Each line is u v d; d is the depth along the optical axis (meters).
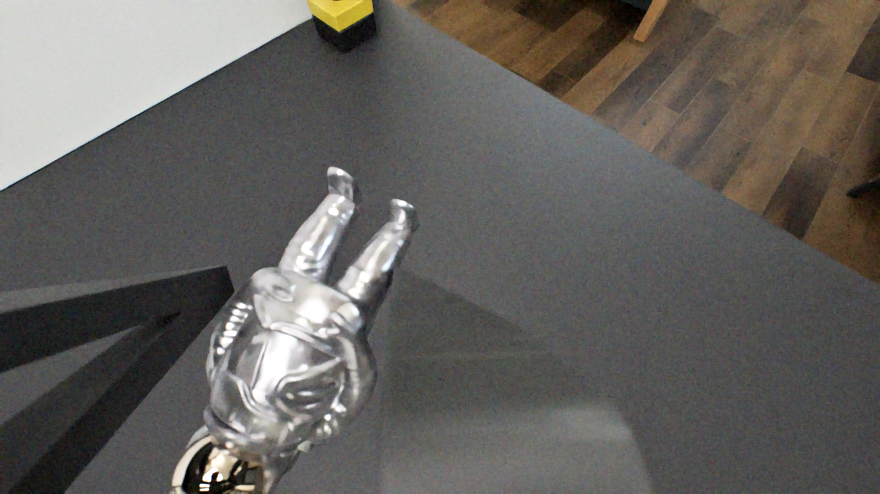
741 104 1.509
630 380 0.288
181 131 0.422
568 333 0.306
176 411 0.283
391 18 0.518
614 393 0.284
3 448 0.056
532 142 0.406
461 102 0.437
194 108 0.440
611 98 1.538
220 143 0.413
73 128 0.398
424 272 0.335
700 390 0.284
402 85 0.453
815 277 0.326
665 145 1.413
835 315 0.310
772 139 1.418
